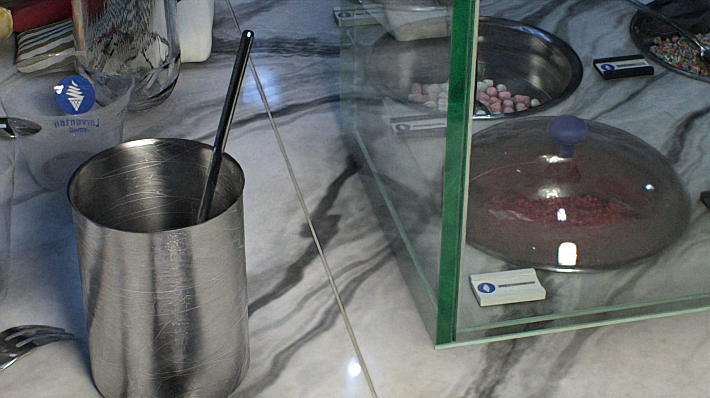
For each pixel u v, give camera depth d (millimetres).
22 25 1166
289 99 1103
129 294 749
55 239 942
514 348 850
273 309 880
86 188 785
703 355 846
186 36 1141
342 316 875
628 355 846
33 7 1165
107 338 775
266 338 856
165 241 730
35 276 907
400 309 881
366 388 819
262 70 1143
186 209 826
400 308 882
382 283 904
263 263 921
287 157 1032
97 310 770
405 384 822
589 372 832
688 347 852
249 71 1141
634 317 873
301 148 1042
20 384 819
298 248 935
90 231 739
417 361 839
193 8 1159
